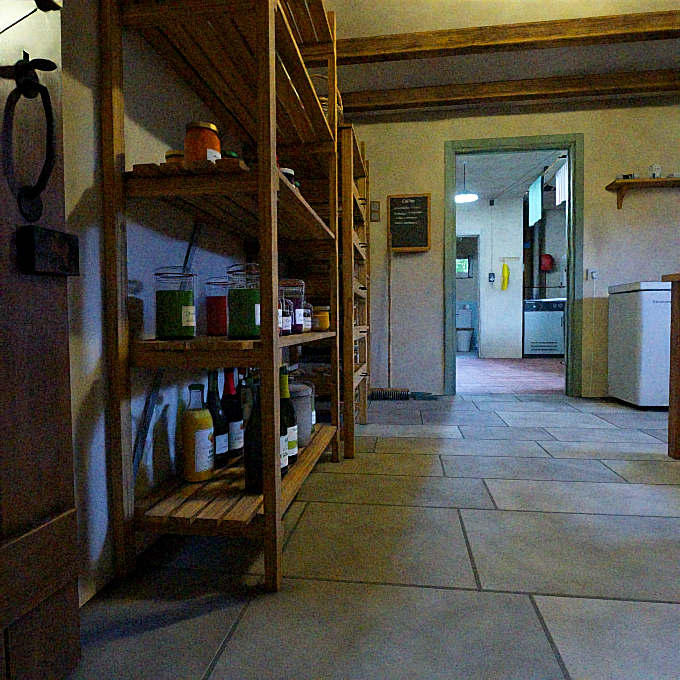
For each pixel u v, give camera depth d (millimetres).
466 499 1560
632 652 831
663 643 853
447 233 3675
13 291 678
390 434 2466
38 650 718
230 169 1033
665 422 2675
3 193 661
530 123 3566
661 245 3471
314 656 833
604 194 3513
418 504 1523
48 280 743
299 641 873
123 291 1081
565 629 897
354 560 1170
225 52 1273
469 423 2709
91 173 1023
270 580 1034
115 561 1086
